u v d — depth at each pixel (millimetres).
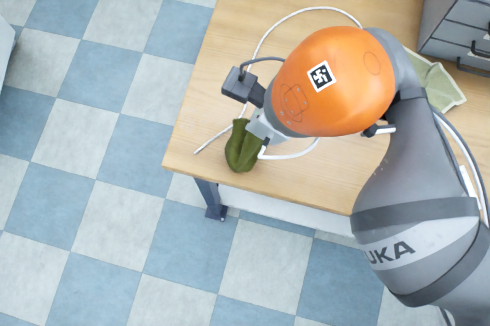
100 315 1556
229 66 961
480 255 421
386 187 454
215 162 900
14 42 1864
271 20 993
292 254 1609
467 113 925
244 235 1631
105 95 1798
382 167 492
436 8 879
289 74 467
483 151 900
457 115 924
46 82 1819
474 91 939
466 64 944
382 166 495
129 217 1655
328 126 456
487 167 890
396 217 432
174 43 1861
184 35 1872
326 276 1586
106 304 1566
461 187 454
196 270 1597
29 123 1768
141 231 1639
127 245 1625
